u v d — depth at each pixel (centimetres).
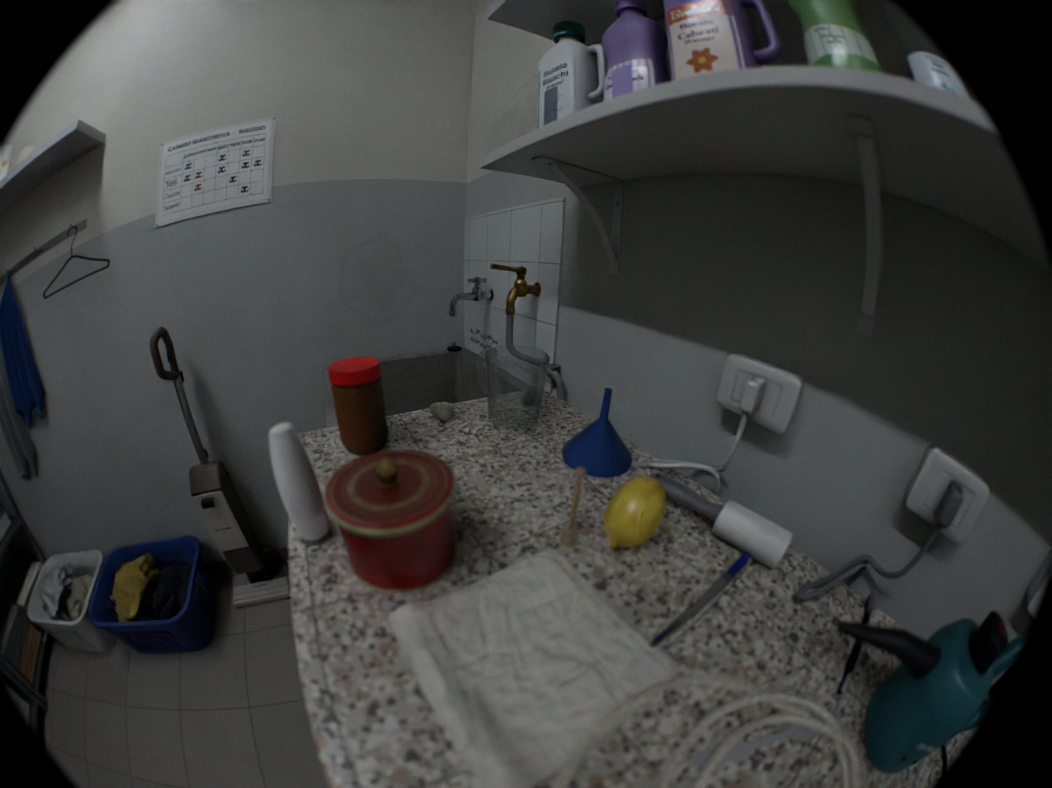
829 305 28.8
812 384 33.3
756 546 32.0
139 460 80.1
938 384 16.4
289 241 87.1
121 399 70.2
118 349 64.7
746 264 38.1
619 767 15.4
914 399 20.0
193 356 83.1
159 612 68.2
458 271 120.3
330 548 35.4
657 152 34.7
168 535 94.1
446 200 106.4
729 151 27.5
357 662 23.4
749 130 20.6
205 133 54.0
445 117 91.5
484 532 39.9
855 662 15.9
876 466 25.6
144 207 53.2
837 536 30.7
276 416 106.8
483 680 22.8
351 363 51.4
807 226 28.2
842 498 30.2
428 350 127.4
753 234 35.6
